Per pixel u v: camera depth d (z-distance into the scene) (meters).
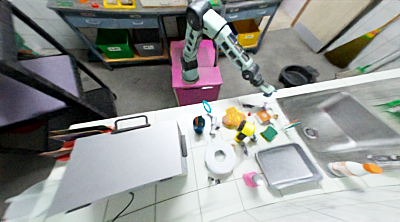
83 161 0.424
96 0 1.567
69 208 0.372
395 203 0.507
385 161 0.669
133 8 1.554
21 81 0.792
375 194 0.602
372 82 1.018
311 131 1.016
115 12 1.507
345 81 1.026
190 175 0.668
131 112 1.767
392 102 0.921
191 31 0.727
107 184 0.394
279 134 0.798
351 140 0.998
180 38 2.361
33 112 1.009
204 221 0.588
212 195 0.631
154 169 0.412
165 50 2.201
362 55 2.174
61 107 1.033
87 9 1.468
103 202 0.617
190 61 1.069
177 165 0.419
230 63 2.341
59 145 1.357
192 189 0.639
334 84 1.011
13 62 0.759
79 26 1.592
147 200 0.618
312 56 2.455
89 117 1.507
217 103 0.898
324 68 2.301
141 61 2.085
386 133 0.866
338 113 1.033
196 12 0.619
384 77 1.046
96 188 0.390
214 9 1.660
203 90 1.344
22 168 1.444
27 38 2.149
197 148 0.735
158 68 2.213
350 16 2.053
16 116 0.993
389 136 0.859
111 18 1.563
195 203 0.615
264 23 3.005
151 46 1.945
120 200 0.619
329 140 0.991
